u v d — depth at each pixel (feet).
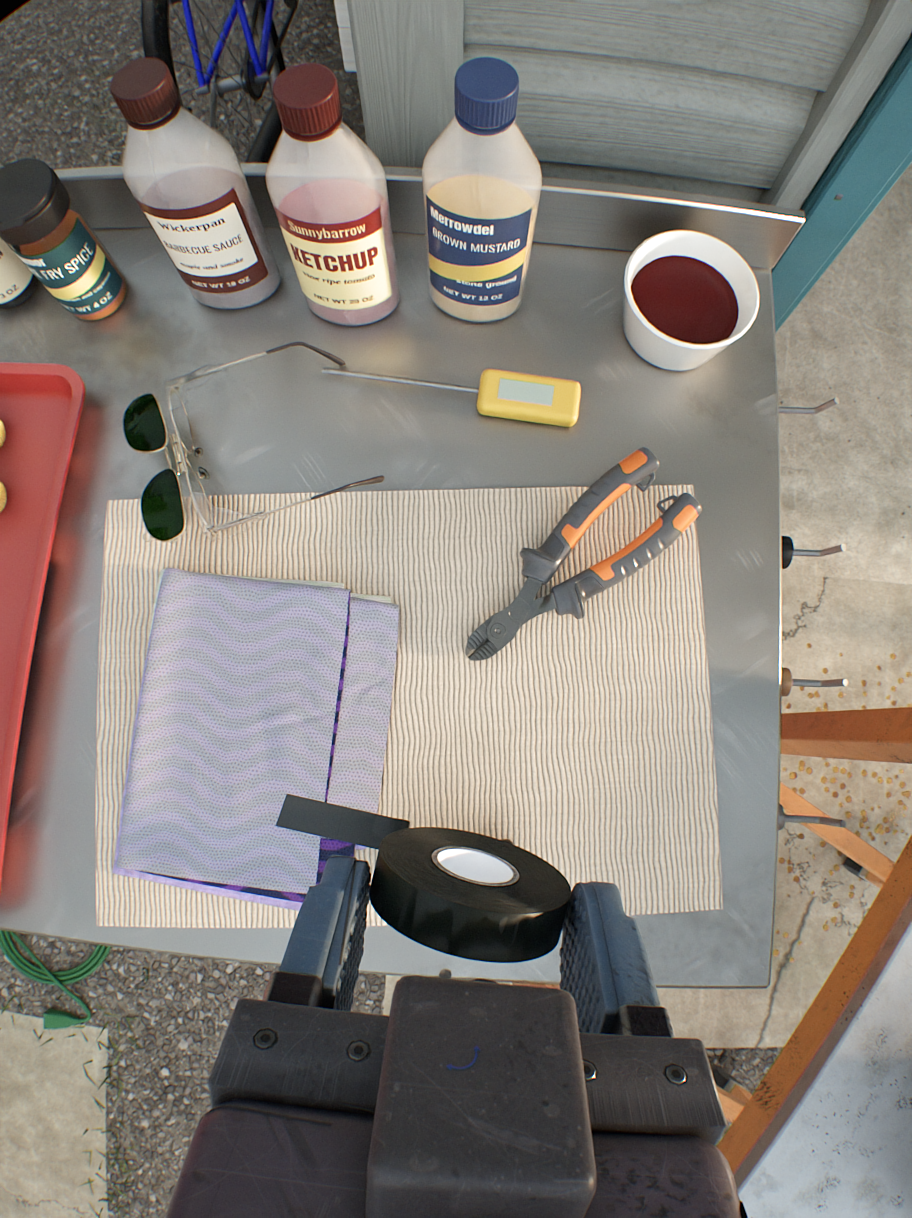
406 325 1.644
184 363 1.617
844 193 1.537
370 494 1.566
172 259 1.464
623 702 1.515
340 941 0.498
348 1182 0.315
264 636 1.473
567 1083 0.314
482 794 1.480
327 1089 0.365
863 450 4.782
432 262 1.480
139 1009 4.138
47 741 1.486
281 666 1.465
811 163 1.505
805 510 4.705
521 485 1.595
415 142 1.588
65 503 1.562
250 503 1.556
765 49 1.263
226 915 1.431
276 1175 0.313
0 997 4.112
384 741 1.476
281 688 1.458
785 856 4.376
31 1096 4.024
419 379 1.625
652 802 1.487
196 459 1.584
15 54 5.178
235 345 1.626
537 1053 0.329
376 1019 0.414
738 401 1.639
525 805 1.479
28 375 1.525
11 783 1.398
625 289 1.493
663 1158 0.342
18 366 1.522
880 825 4.413
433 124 1.528
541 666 1.521
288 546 1.545
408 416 1.611
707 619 1.562
